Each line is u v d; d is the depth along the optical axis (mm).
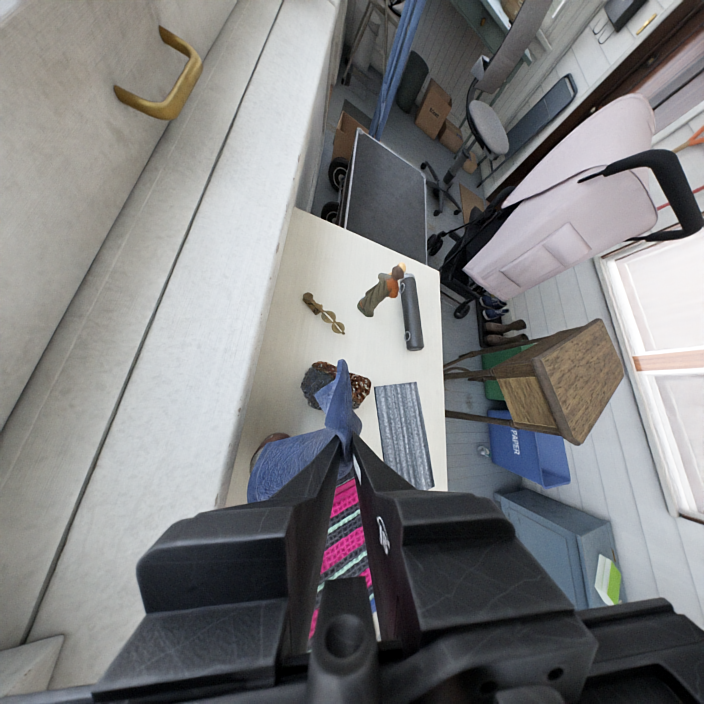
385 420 288
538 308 1580
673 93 1164
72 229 107
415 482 287
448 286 1265
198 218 153
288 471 118
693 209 507
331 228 322
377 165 657
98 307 119
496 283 957
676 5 1107
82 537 99
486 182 2286
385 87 799
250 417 218
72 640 91
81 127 103
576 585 907
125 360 119
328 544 213
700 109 981
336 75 1483
